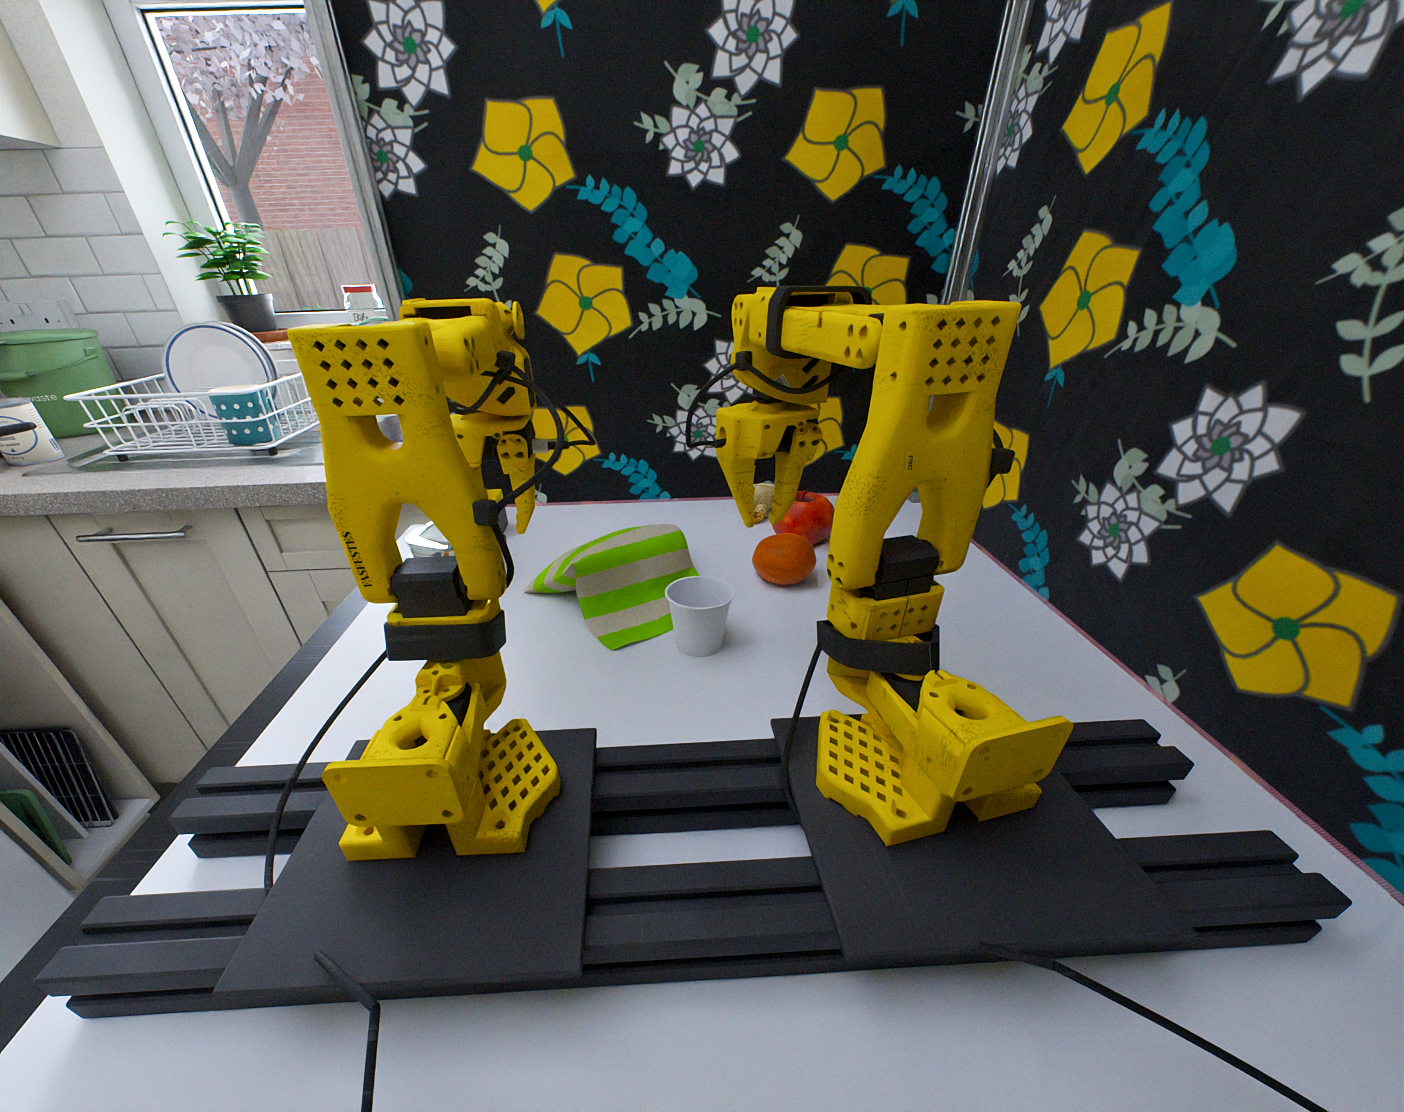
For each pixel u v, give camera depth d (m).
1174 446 0.411
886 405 0.250
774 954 0.266
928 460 0.260
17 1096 0.241
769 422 0.392
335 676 0.487
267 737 0.425
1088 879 0.264
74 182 1.148
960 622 0.531
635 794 0.322
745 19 0.550
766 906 0.263
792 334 0.315
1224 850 0.281
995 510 0.629
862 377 0.735
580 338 0.703
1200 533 0.394
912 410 0.244
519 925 0.253
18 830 0.983
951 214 0.640
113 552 0.978
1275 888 0.264
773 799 0.329
